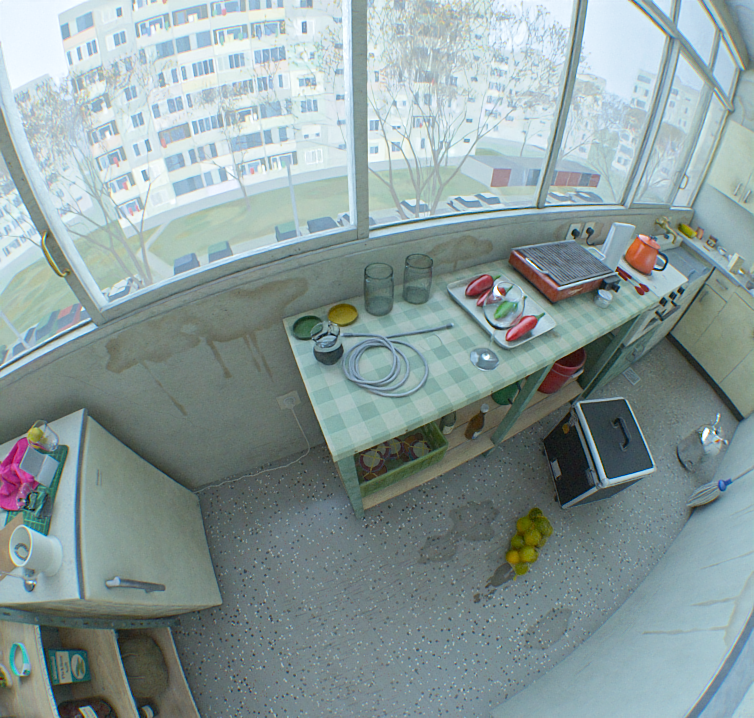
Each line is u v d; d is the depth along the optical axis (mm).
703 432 1219
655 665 424
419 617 1014
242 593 1043
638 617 739
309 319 871
